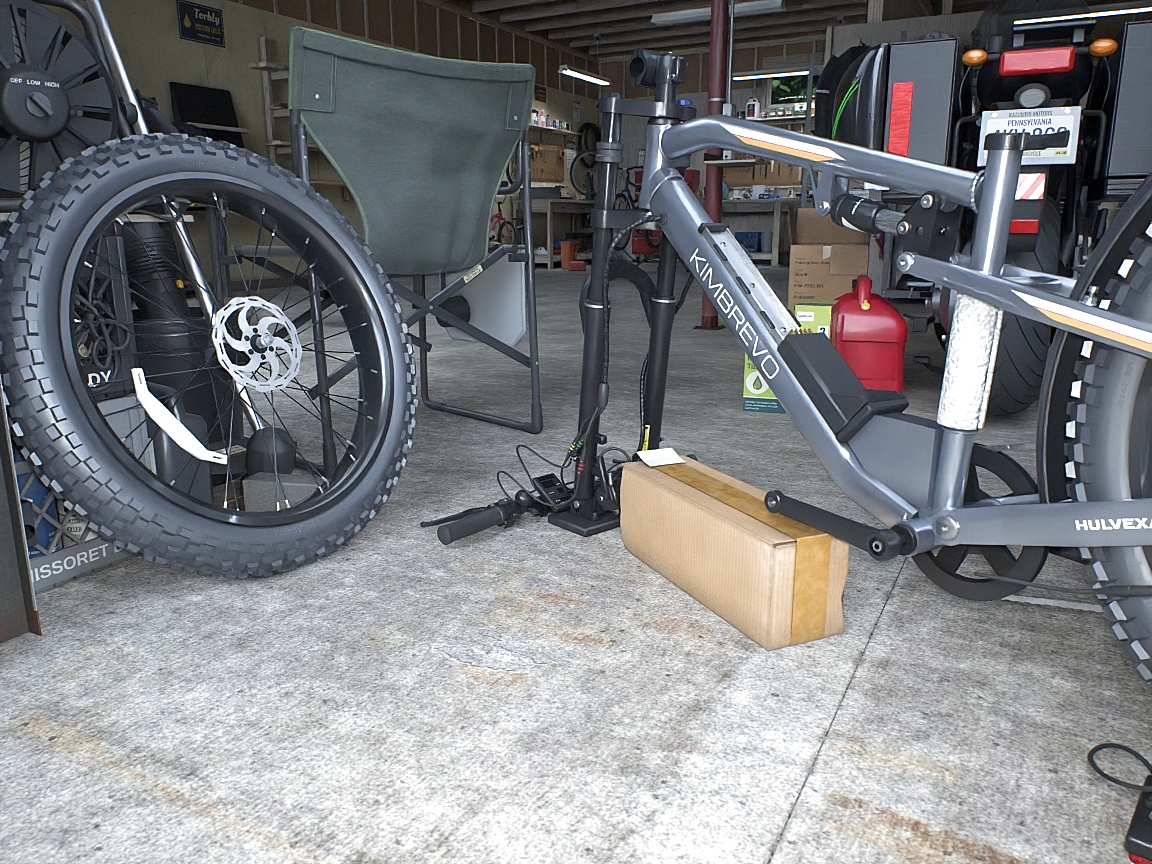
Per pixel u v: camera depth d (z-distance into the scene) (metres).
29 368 1.129
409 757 0.925
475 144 2.080
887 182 1.068
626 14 10.747
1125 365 0.836
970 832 0.807
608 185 1.416
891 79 2.151
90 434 1.175
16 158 1.329
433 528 1.628
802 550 1.136
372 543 1.552
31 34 1.303
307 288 2.362
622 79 13.196
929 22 6.008
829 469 1.178
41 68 1.295
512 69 2.091
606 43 12.223
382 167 1.931
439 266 2.083
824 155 1.139
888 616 1.253
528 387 3.049
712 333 4.552
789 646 1.165
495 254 2.215
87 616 1.265
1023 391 2.246
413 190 1.969
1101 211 2.430
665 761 0.916
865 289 2.691
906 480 1.085
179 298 1.940
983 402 1.013
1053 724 0.981
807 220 3.756
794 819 0.826
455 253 2.099
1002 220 0.958
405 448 1.608
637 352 3.881
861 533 1.046
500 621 1.243
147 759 0.924
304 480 1.616
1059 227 2.184
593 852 0.784
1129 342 0.788
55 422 1.144
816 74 6.682
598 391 1.472
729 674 1.093
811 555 1.144
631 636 1.196
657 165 1.424
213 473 1.674
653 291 1.607
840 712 1.007
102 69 1.399
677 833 0.808
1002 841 0.795
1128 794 0.860
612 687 1.064
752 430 2.394
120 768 0.909
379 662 1.128
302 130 1.782
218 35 7.377
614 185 1.421
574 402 2.786
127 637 1.200
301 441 2.294
